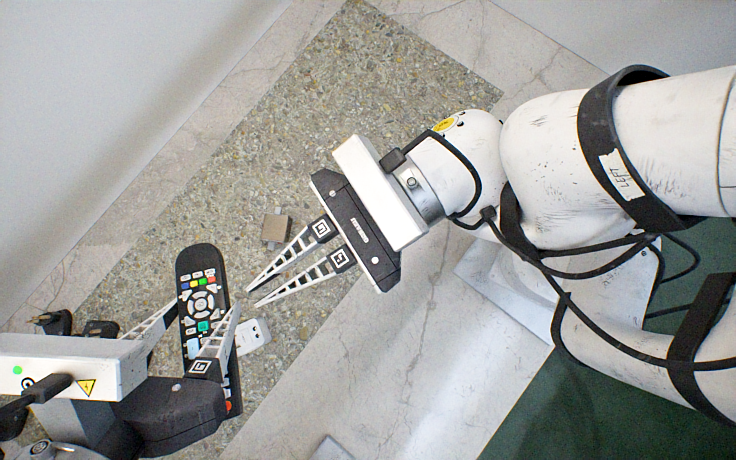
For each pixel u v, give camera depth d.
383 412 0.636
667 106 0.191
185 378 0.283
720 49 0.555
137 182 0.732
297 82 0.750
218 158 0.731
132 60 0.577
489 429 0.622
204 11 0.626
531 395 1.296
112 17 0.514
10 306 0.682
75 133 0.576
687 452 1.241
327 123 0.731
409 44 0.751
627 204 0.217
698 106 0.180
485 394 0.632
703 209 0.195
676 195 0.196
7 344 0.211
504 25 0.749
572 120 0.228
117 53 0.551
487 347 0.645
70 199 0.643
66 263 0.712
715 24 0.533
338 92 0.742
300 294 0.677
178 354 0.670
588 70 0.723
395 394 0.640
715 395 0.217
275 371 0.656
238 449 0.638
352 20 0.768
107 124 0.611
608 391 1.286
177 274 0.398
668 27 0.578
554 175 0.241
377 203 0.269
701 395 0.225
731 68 0.183
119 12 0.517
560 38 0.723
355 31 0.763
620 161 0.202
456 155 0.270
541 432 1.275
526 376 0.633
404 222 0.263
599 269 0.258
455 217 0.341
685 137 0.182
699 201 0.191
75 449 0.214
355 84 0.743
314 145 0.725
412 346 0.652
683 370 0.210
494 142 0.313
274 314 0.673
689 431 1.251
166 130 0.722
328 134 0.727
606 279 0.372
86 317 0.690
